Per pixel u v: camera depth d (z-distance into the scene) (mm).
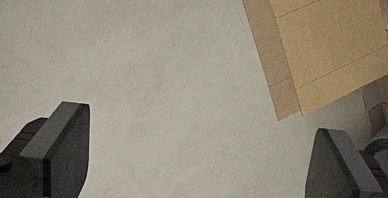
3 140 1266
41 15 1252
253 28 1551
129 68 1394
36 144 105
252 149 1650
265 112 1645
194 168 1559
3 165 90
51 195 103
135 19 1374
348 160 114
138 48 1395
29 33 1246
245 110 1606
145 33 1396
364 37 1682
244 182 1662
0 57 1223
